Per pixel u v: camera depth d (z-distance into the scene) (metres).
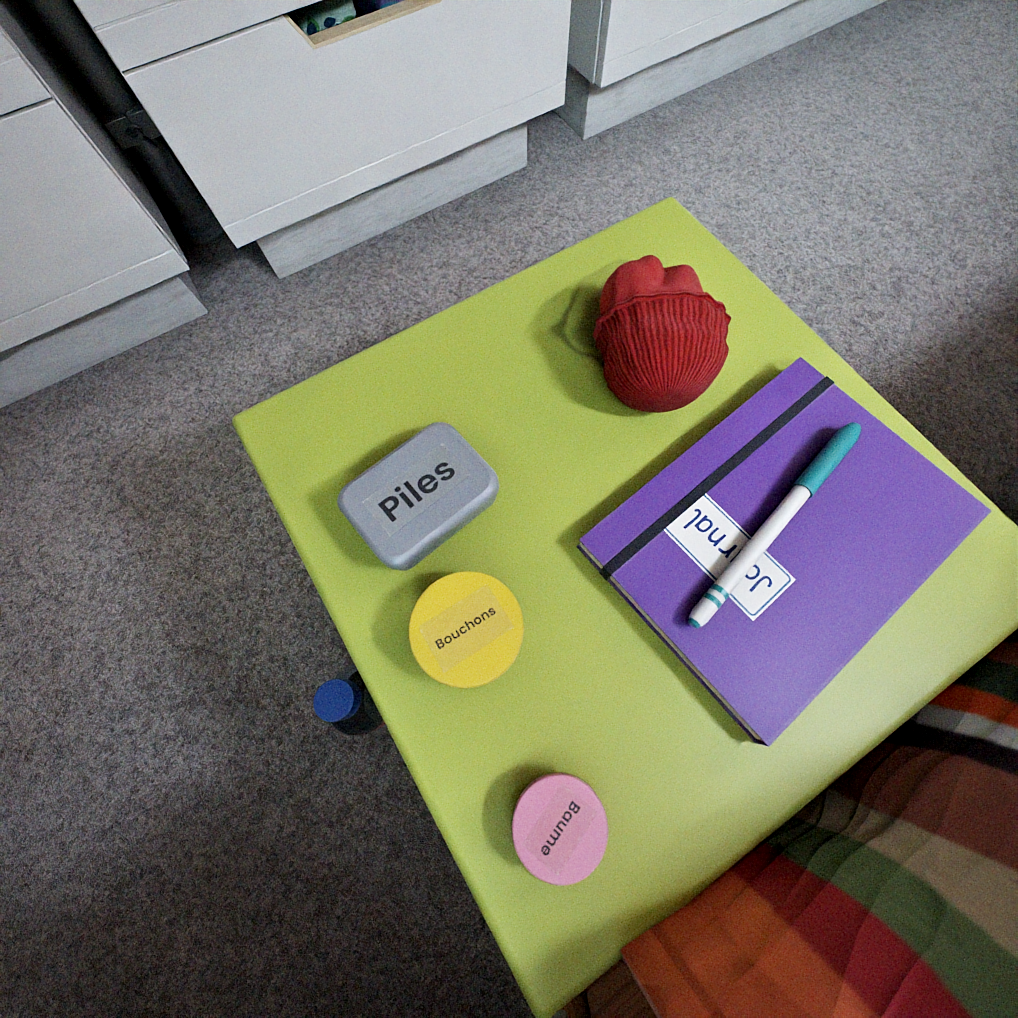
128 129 0.668
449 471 0.256
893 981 0.159
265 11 0.504
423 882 0.533
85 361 0.750
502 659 0.227
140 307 0.731
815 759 0.233
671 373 0.254
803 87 0.972
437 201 0.860
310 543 0.271
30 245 0.551
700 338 0.252
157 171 0.744
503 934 0.212
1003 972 0.154
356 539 0.272
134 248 0.609
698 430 0.293
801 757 0.234
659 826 0.225
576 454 0.288
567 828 0.211
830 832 0.231
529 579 0.263
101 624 0.628
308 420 0.297
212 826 0.552
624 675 0.247
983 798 0.200
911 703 0.241
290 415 0.298
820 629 0.240
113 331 0.737
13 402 0.740
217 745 0.580
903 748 0.244
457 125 0.707
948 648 0.250
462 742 0.237
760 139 0.923
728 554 0.253
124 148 0.692
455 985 0.503
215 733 0.584
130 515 0.678
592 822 0.211
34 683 0.604
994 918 0.166
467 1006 0.497
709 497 0.263
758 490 0.265
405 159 0.705
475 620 0.232
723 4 0.785
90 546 0.663
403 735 0.238
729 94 0.966
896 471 0.268
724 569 0.250
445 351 0.313
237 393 0.743
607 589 0.261
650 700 0.243
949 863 0.189
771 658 0.236
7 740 0.583
